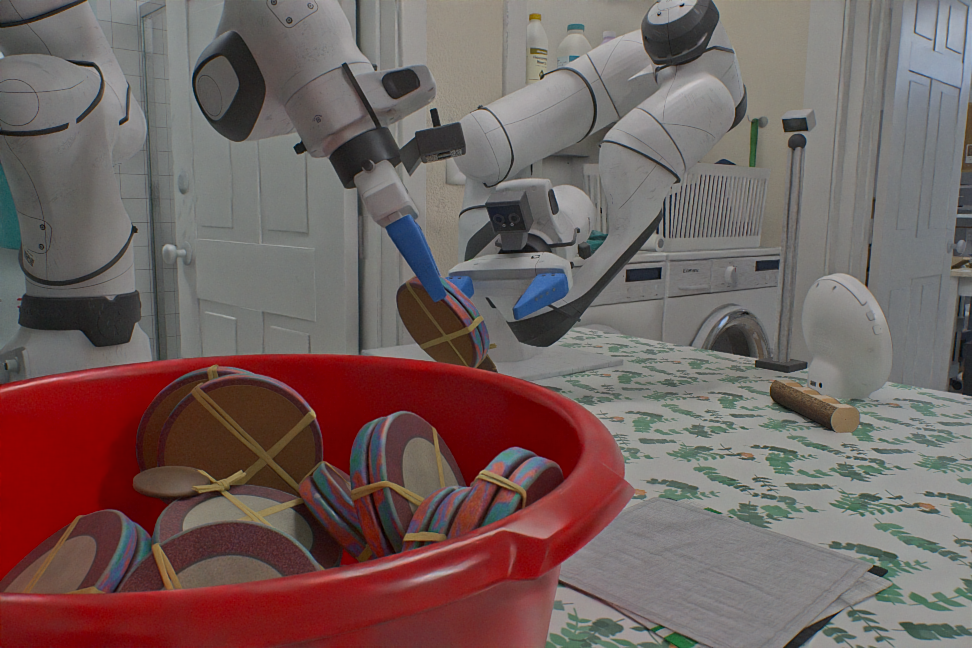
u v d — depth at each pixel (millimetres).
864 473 757
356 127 671
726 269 2480
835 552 574
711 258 2470
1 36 823
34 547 479
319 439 514
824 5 2659
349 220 1596
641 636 463
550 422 460
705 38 1009
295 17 652
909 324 3074
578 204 977
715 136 1010
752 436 875
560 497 305
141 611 219
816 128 2717
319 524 456
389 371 570
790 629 467
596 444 373
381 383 572
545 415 467
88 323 833
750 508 664
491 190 1253
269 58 668
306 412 510
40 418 488
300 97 662
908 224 2940
